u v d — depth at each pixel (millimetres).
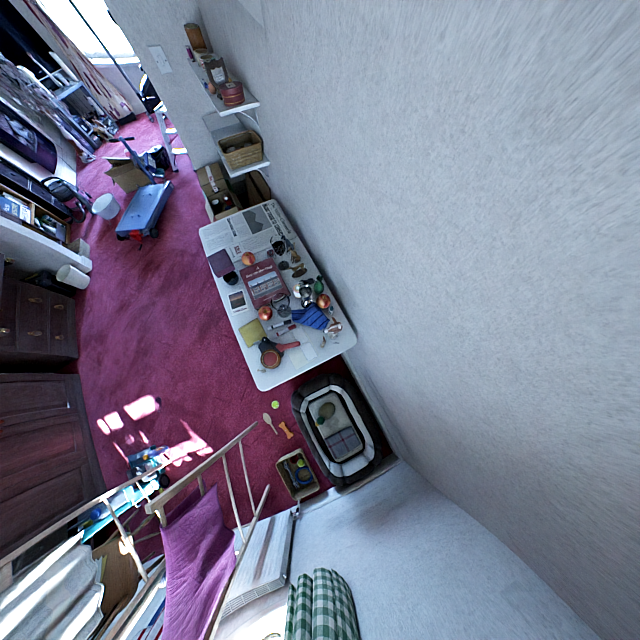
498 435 387
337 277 965
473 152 210
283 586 685
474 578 454
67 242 1974
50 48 2220
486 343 341
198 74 863
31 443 1034
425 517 783
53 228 1862
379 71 247
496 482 438
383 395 1139
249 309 1038
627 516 210
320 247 989
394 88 245
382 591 528
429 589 477
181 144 2560
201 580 429
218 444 1493
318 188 691
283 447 1510
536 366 256
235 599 631
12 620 514
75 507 1074
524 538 395
